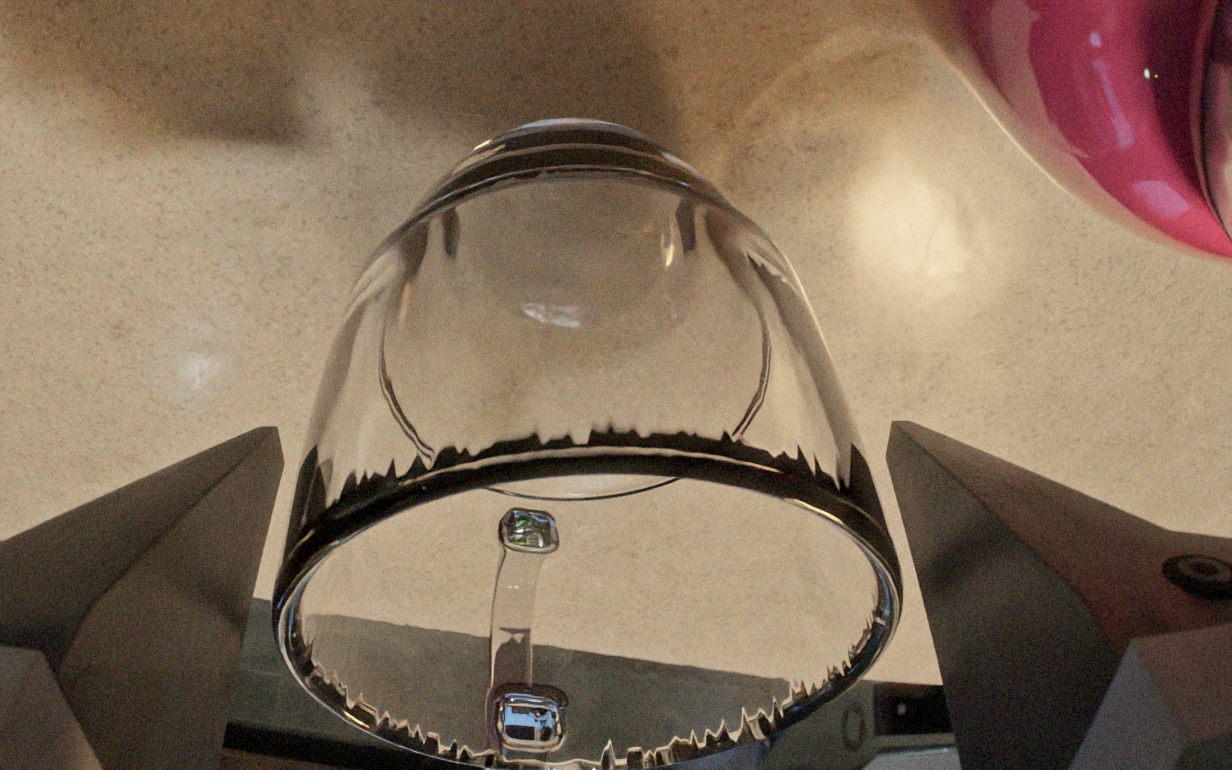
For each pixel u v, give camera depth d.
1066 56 0.074
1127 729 0.062
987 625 0.091
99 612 0.071
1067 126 0.081
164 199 0.174
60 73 0.151
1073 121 0.080
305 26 0.151
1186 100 0.069
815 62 0.162
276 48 0.154
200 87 0.157
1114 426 0.240
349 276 0.191
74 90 0.154
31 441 0.220
